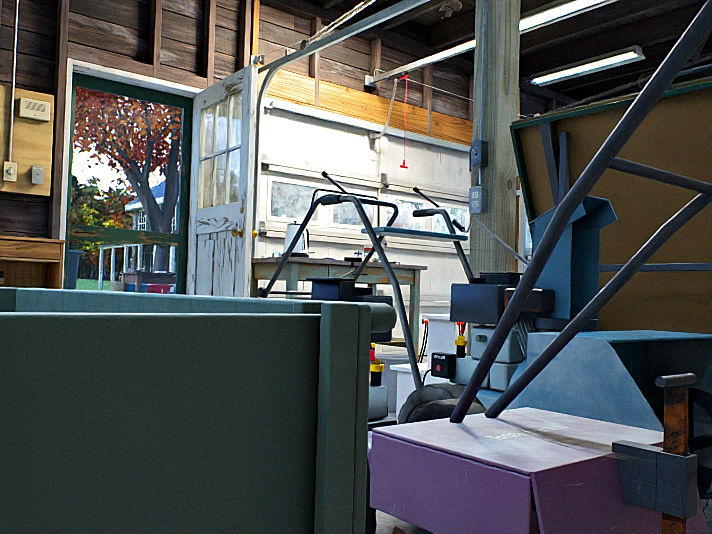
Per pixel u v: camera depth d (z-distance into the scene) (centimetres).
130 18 477.8
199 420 37.6
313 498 42.5
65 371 33.1
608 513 102.3
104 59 456.7
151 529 35.8
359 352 43.0
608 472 104.9
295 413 41.7
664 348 203.1
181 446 36.9
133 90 485.3
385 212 609.7
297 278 417.0
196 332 37.5
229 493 38.7
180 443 36.9
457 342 216.8
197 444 37.5
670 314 246.2
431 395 191.3
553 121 256.9
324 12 573.5
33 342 32.2
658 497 101.4
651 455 102.5
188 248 509.0
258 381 40.0
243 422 39.4
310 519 42.3
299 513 41.8
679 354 199.5
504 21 285.6
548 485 95.1
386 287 614.6
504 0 285.7
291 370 41.5
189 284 490.6
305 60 573.1
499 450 106.7
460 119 681.3
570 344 160.3
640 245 246.8
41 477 32.4
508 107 287.0
